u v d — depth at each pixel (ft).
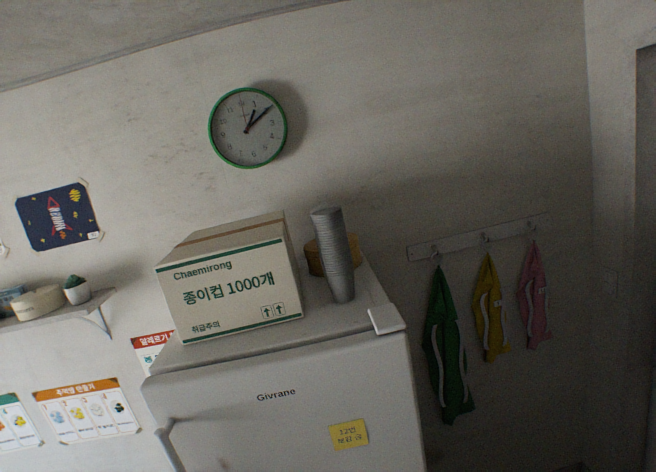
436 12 3.551
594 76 3.732
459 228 4.183
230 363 2.237
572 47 3.728
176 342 2.651
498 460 5.249
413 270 4.274
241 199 3.916
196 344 2.557
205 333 2.570
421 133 3.873
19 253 3.866
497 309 4.283
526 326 4.416
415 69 3.693
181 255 2.565
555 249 4.357
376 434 2.336
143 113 3.600
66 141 3.599
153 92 3.555
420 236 4.172
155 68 3.495
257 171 3.853
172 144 3.709
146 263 4.016
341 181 3.946
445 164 3.979
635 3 3.078
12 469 4.655
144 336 4.241
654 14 2.943
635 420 4.422
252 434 2.265
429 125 3.856
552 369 4.855
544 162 4.053
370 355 2.166
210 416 2.206
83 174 3.704
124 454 4.709
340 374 2.186
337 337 2.352
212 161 3.789
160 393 2.139
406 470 2.453
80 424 4.523
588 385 4.982
